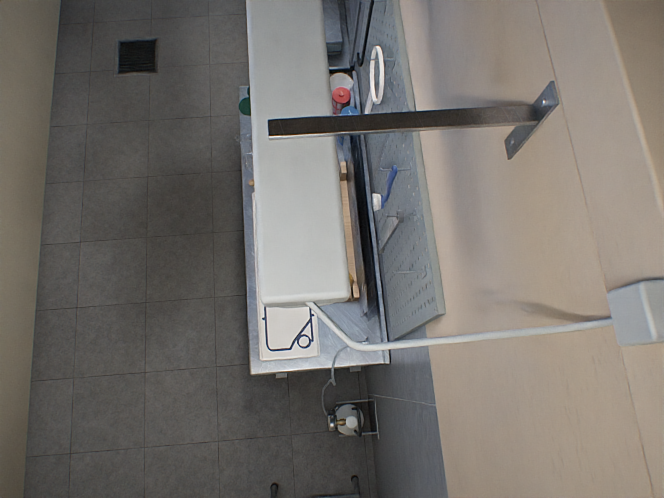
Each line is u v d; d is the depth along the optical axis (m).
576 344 0.536
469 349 0.903
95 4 3.336
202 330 2.763
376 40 1.516
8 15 2.686
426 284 1.117
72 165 3.010
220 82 3.196
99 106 3.125
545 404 0.619
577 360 0.536
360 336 1.887
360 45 1.853
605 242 0.471
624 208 0.439
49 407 2.628
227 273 2.856
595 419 0.509
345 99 1.928
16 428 2.497
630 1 0.448
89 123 3.090
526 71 0.604
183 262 2.866
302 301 0.523
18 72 2.755
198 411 2.646
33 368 2.680
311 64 0.594
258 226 0.539
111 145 3.053
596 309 0.494
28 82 2.855
